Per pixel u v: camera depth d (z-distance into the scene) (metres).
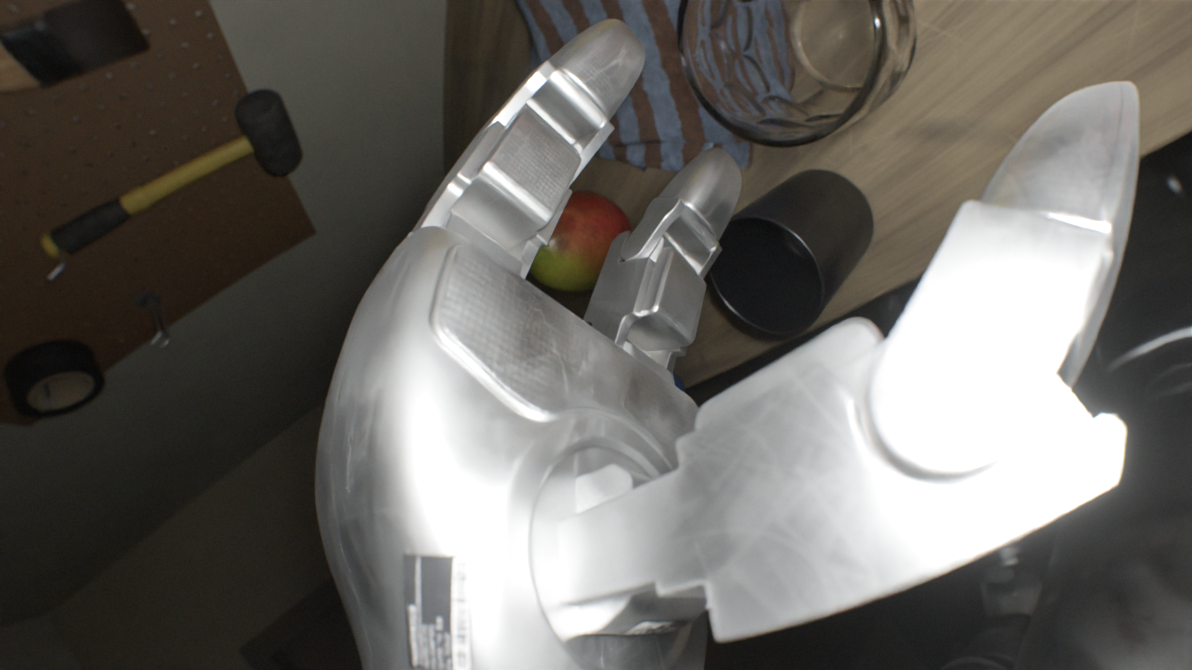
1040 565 0.248
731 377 1.940
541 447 0.053
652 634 0.052
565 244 0.375
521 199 0.083
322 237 0.653
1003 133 0.161
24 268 0.233
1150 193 0.476
